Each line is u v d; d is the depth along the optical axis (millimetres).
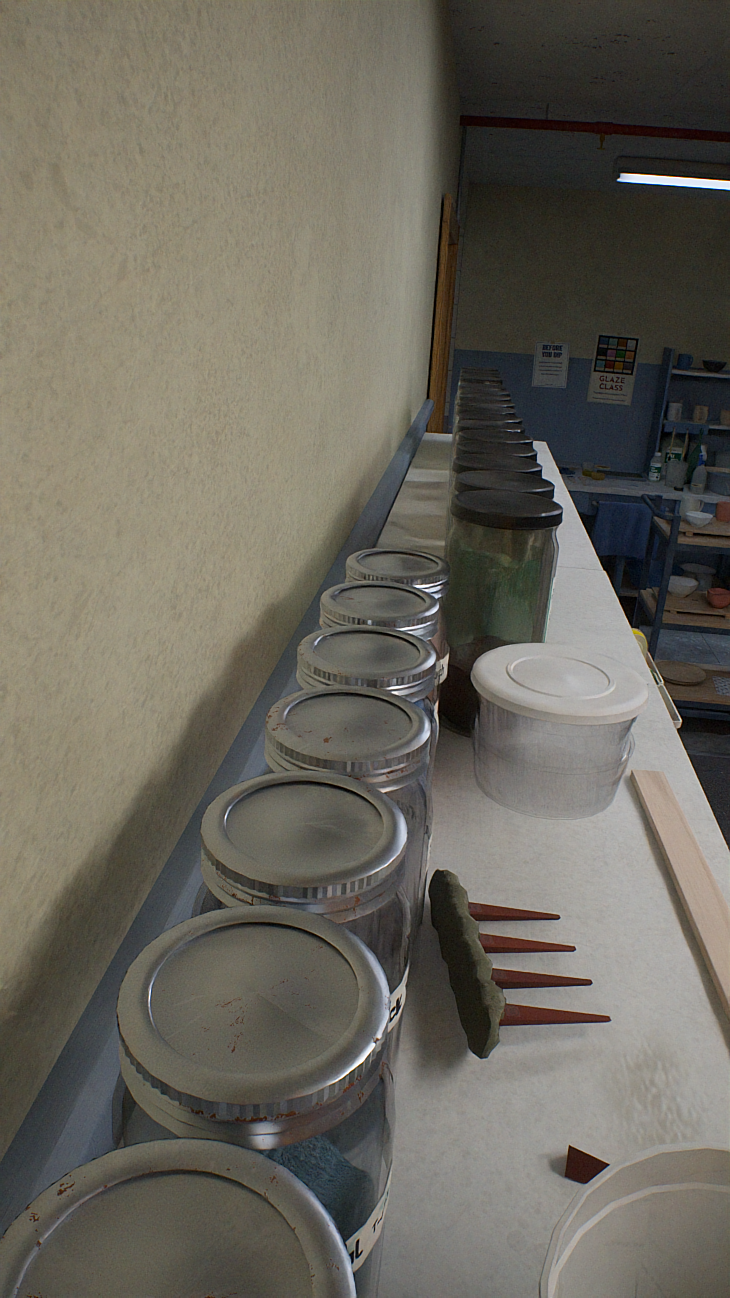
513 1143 352
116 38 302
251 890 285
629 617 5565
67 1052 347
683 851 542
